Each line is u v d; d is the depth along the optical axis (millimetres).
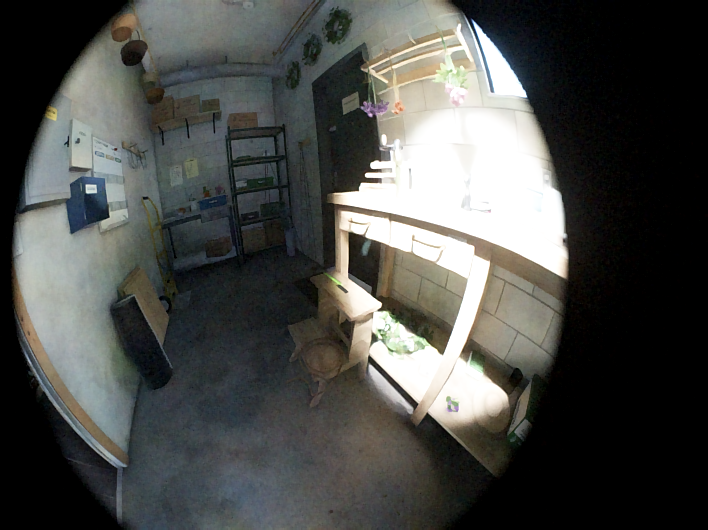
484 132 429
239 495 464
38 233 229
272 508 421
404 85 766
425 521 195
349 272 2157
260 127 2343
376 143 1175
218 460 605
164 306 1729
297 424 786
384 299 1380
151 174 1994
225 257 2605
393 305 1292
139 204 1569
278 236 3027
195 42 1208
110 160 884
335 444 664
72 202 454
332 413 815
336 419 780
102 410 453
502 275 515
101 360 603
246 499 451
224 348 1315
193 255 2499
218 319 1647
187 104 1895
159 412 782
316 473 553
